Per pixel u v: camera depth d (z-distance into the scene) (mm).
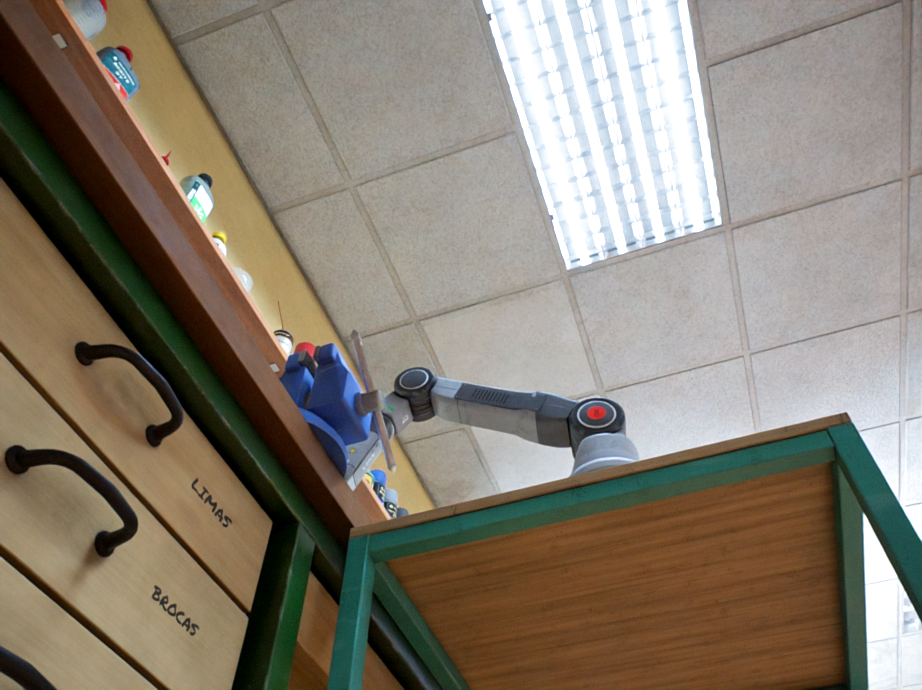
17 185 608
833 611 1004
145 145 1584
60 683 523
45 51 604
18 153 591
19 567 522
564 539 909
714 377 3136
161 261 698
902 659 4501
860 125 2471
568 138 2512
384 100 2419
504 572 949
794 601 990
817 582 964
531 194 2622
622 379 3142
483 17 2271
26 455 531
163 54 2256
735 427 3313
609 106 2439
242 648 757
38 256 612
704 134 2512
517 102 2443
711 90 2401
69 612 555
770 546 919
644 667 1090
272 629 762
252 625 775
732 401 3219
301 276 2814
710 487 815
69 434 592
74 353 622
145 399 694
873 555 3877
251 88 2395
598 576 955
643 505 871
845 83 2387
